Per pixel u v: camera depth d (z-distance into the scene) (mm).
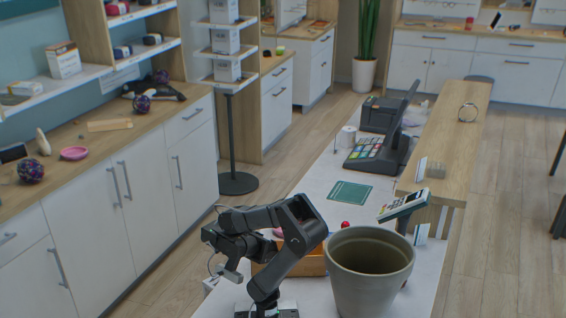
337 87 6181
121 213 2693
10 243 2051
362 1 5739
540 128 5166
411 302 1523
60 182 2208
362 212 1942
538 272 3231
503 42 5159
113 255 2716
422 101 5795
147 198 2887
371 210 1955
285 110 4727
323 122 5262
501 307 2959
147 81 2982
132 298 3005
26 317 2230
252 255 1428
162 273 3200
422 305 1513
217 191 3710
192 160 3262
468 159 1924
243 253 1369
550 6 5108
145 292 3050
